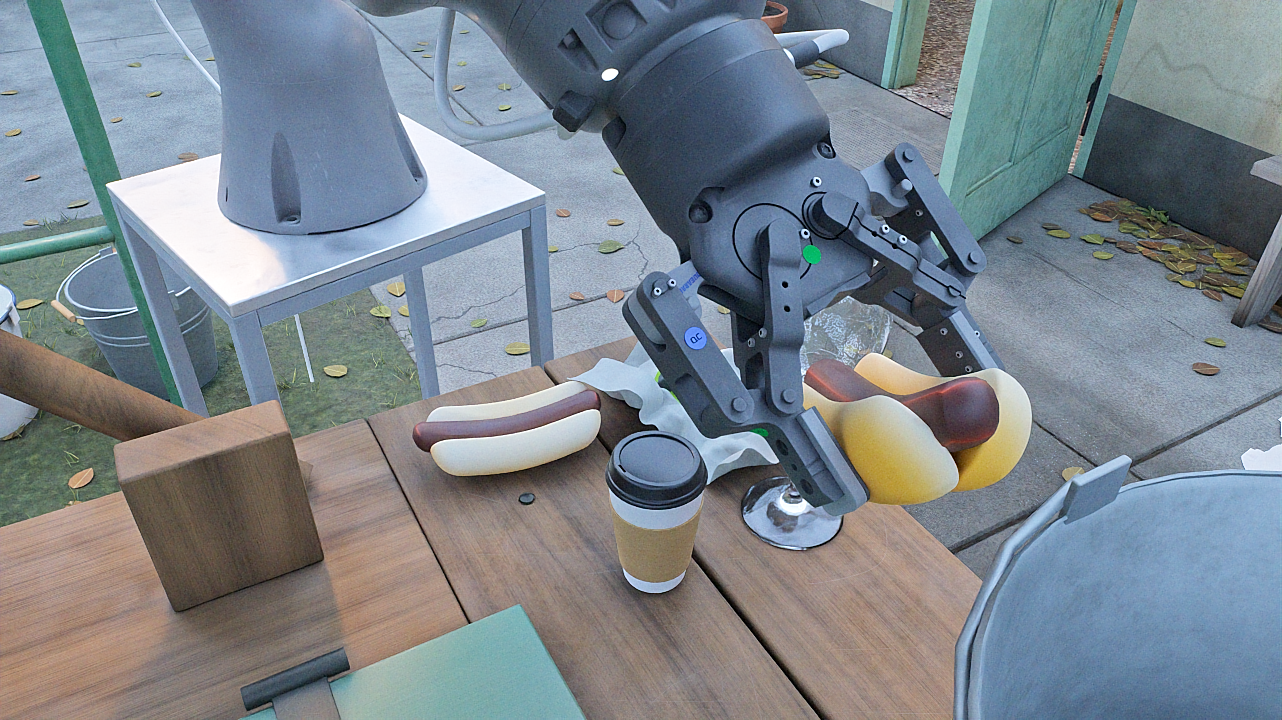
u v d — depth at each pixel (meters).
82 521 0.694
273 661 0.598
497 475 0.741
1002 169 2.746
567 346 2.356
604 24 0.321
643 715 0.570
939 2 5.031
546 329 1.242
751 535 0.692
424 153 1.221
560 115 0.339
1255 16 2.592
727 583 0.654
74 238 1.618
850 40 4.031
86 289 2.112
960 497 1.935
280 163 1.016
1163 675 0.399
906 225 0.377
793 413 0.318
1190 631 0.387
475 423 0.729
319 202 1.027
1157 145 2.946
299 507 0.630
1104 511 0.342
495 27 0.348
